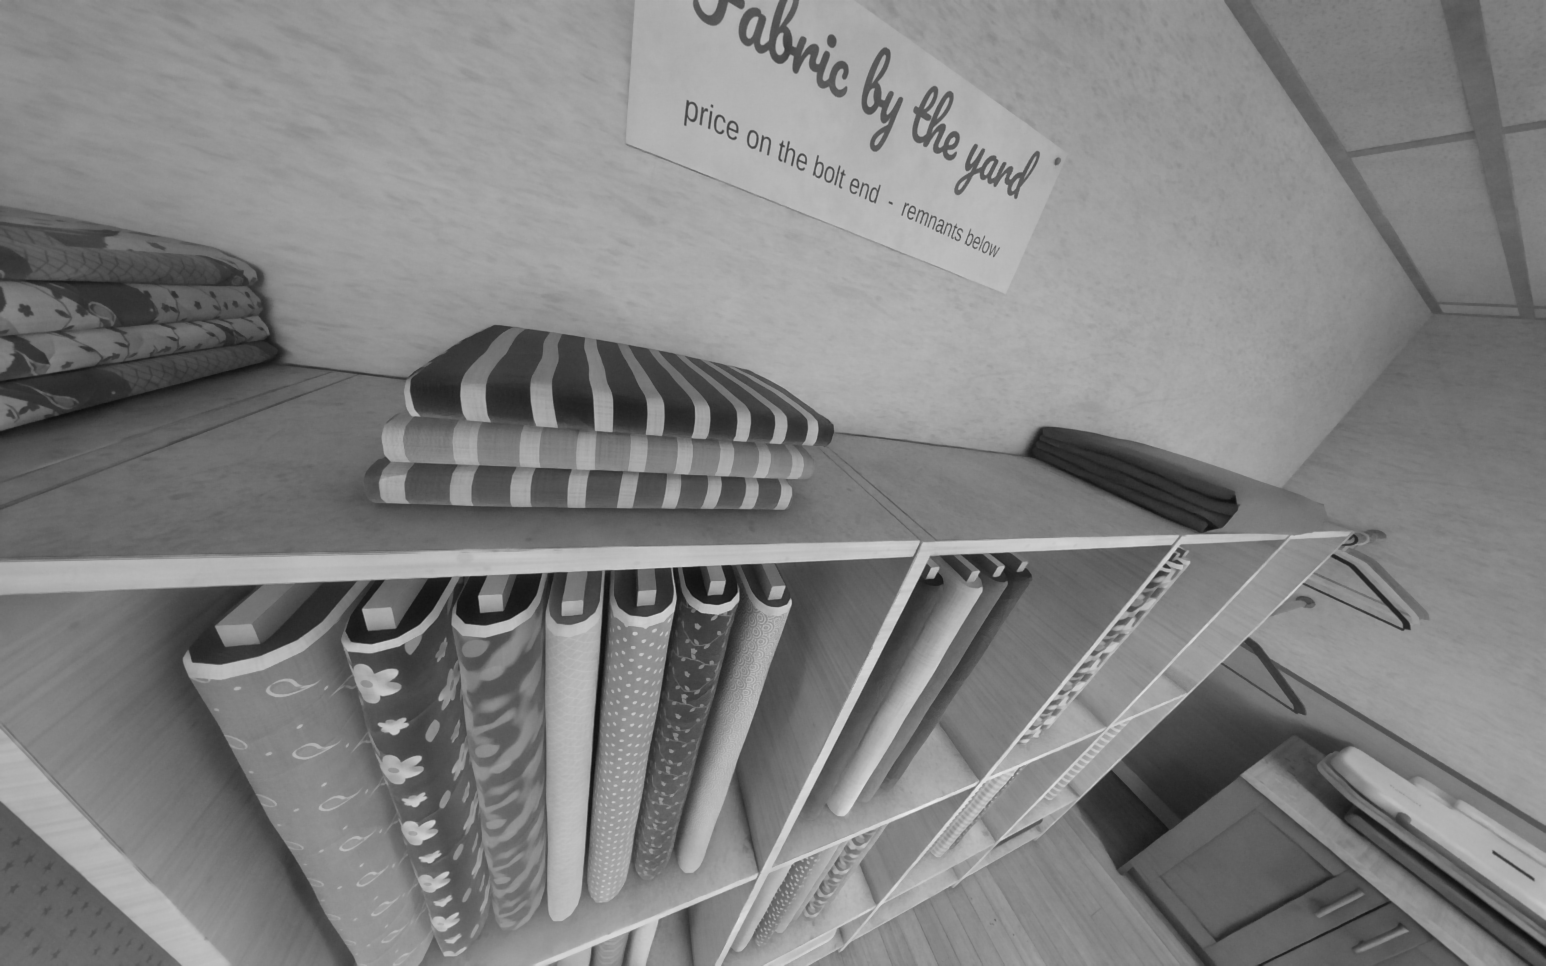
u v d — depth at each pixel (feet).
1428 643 4.095
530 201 1.223
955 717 2.828
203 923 0.839
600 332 1.463
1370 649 4.416
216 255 0.976
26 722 0.554
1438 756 3.996
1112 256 2.173
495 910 1.507
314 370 1.164
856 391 1.994
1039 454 2.622
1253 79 1.949
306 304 1.156
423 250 1.190
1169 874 4.669
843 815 2.218
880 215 1.610
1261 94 2.010
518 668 0.981
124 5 0.839
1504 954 3.009
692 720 1.304
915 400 2.161
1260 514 1.866
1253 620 3.608
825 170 1.461
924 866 3.782
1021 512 1.521
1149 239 2.211
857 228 1.602
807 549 0.936
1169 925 4.737
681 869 1.866
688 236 1.417
